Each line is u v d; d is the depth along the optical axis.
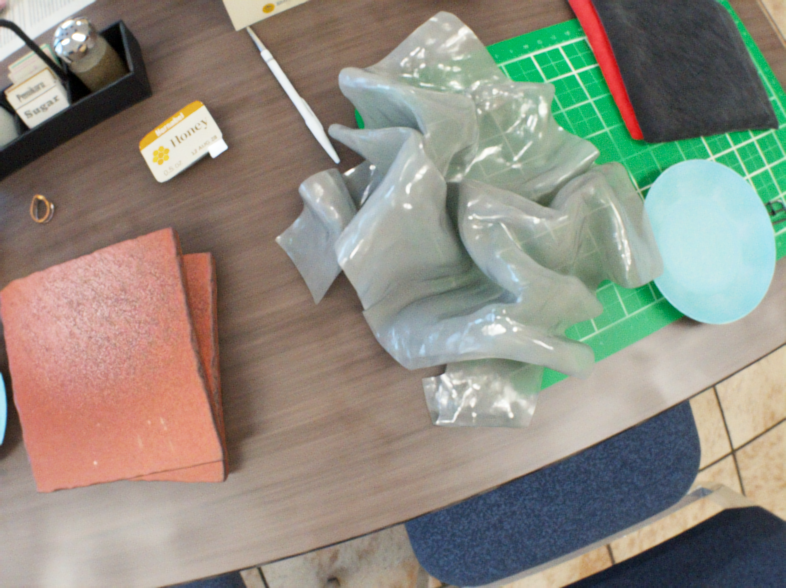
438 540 0.636
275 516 0.375
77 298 0.361
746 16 0.439
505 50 0.427
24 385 0.351
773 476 1.076
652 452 0.646
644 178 0.409
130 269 0.364
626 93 0.411
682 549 0.527
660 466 0.643
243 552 0.370
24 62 0.380
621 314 0.392
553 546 0.633
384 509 0.375
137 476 0.342
